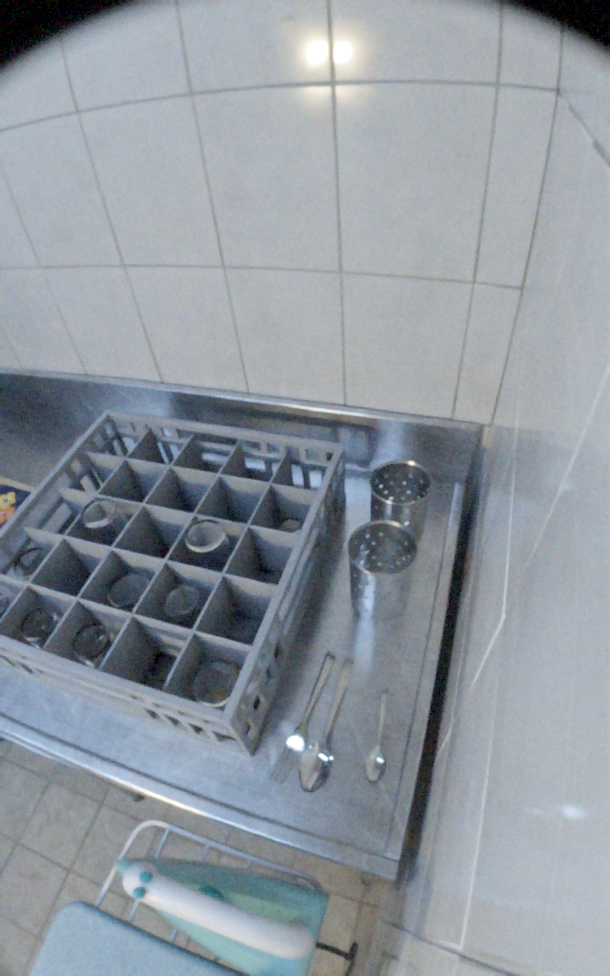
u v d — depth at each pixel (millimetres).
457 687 559
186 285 833
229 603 745
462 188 600
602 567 158
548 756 171
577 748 144
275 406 948
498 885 191
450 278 697
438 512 918
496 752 265
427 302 735
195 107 608
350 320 796
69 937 517
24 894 1241
